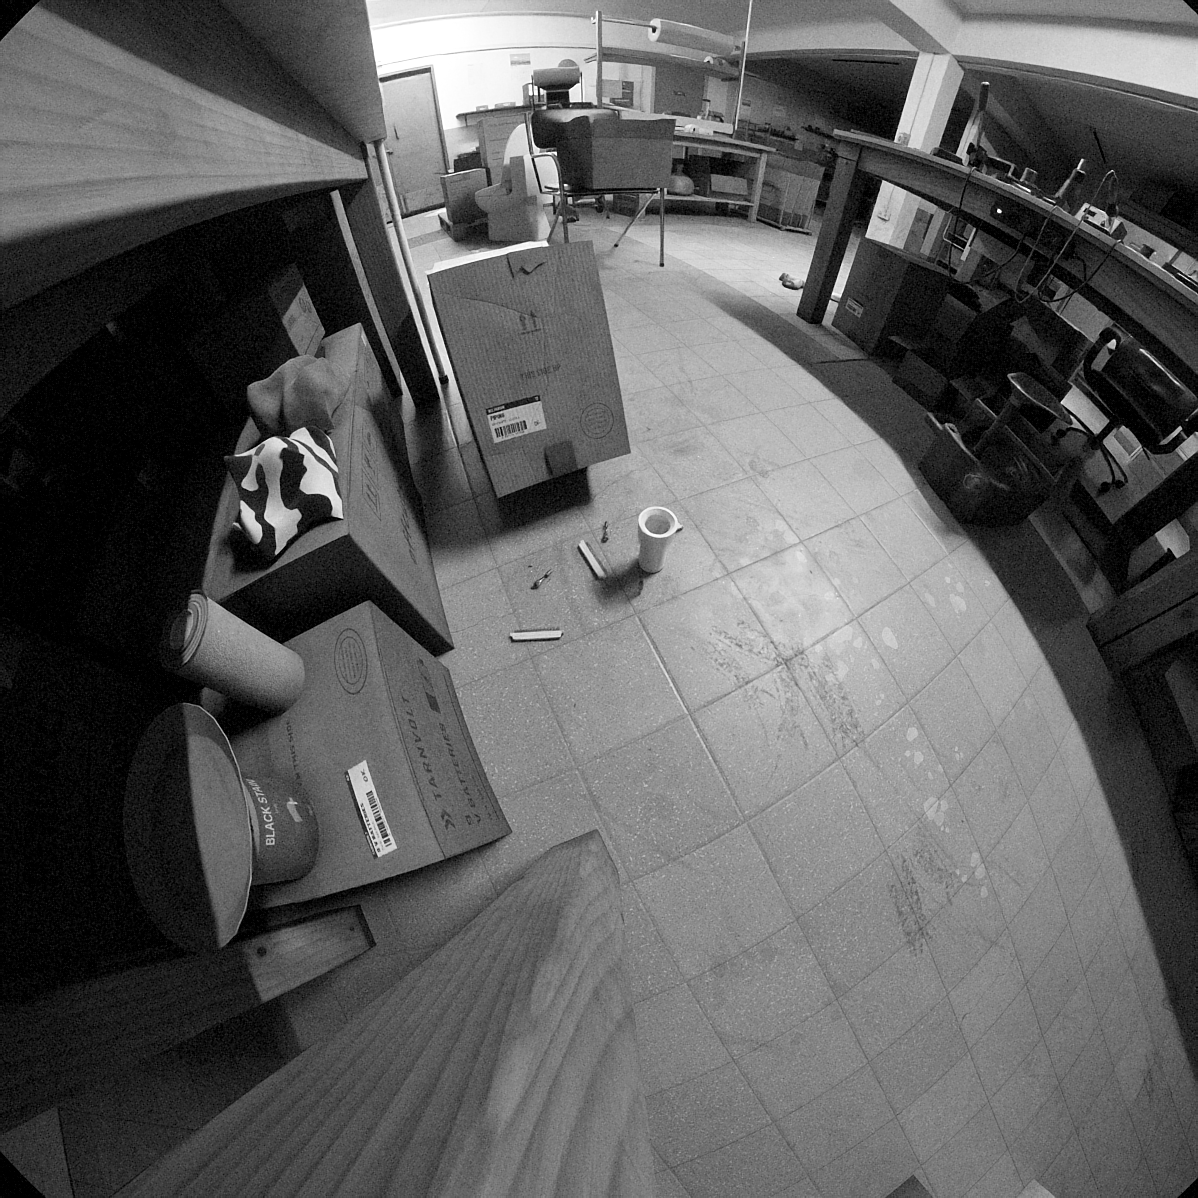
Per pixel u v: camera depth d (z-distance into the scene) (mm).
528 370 578
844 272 1911
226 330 382
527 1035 55
